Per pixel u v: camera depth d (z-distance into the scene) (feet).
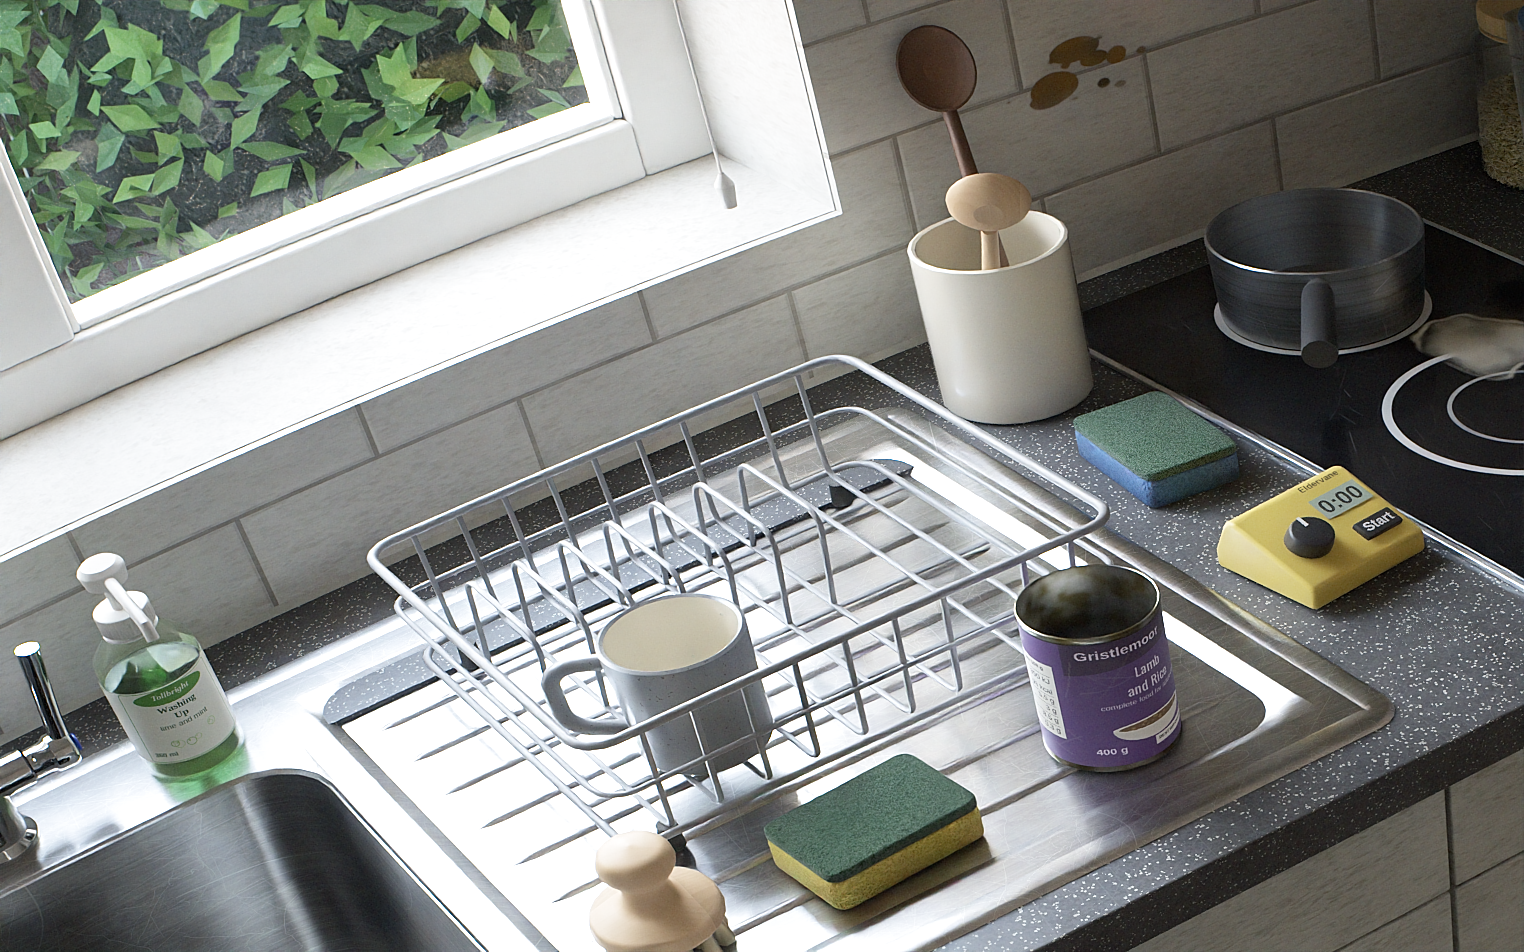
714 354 5.614
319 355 5.340
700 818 4.607
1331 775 4.632
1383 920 5.151
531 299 5.406
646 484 5.581
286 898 5.174
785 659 4.458
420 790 4.882
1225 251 5.807
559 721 4.673
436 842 4.732
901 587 5.199
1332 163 6.276
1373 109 6.228
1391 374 5.585
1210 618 4.996
